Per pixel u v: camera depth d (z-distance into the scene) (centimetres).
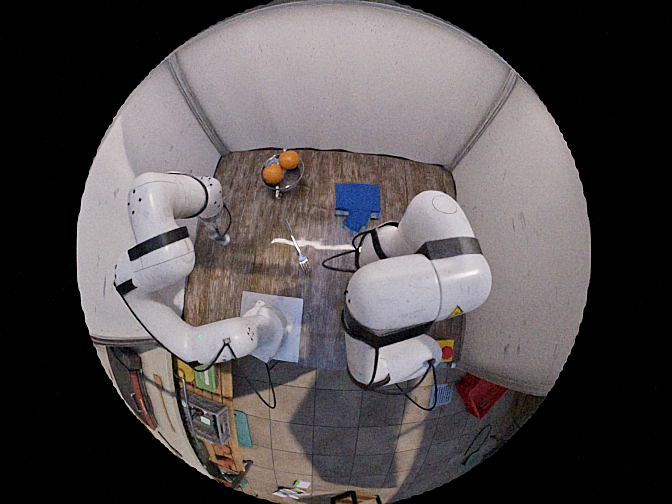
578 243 16.8
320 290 62.2
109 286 27.5
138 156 32.6
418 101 47.4
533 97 17.8
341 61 38.2
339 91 48.6
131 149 28.9
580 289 14.7
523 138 30.8
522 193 36.1
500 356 37.8
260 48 32.4
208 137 63.1
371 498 80.0
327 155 74.3
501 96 31.6
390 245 34.1
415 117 53.9
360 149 72.5
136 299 21.5
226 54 31.9
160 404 44.6
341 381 126.6
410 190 70.8
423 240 23.5
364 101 50.7
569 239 20.2
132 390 36.8
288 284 62.6
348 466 105.0
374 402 122.1
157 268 20.0
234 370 126.7
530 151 29.7
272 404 120.9
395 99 48.8
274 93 49.0
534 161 29.3
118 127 19.3
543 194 28.1
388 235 34.6
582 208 13.6
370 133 64.2
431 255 19.9
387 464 104.4
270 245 65.5
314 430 115.8
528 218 34.3
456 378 124.5
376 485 94.8
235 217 68.0
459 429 110.4
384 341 19.0
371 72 40.4
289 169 64.9
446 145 62.9
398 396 122.9
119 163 26.2
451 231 20.5
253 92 48.1
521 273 36.3
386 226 36.2
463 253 19.2
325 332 59.1
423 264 19.4
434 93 42.8
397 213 68.5
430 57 31.3
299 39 30.8
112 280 28.9
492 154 46.4
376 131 63.0
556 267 24.5
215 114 54.3
